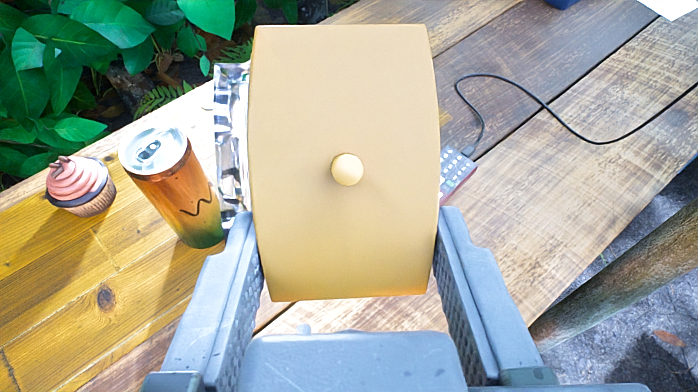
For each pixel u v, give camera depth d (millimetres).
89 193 449
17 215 479
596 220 472
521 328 106
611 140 478
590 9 658
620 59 601
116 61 1360
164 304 426
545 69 593
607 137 531
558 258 449
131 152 343
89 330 414
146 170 334
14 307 426
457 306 117
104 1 899
